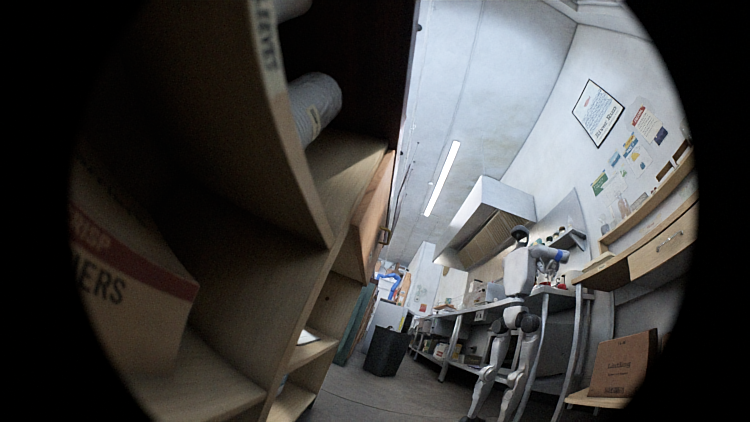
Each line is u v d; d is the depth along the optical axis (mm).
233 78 75
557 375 532
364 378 1143
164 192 292
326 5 195
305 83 223
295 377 521
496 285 1796
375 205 400
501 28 1405
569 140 1401
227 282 222
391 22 209
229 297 210
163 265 74
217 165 187
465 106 2609
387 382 1182
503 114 2425
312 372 547
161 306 63
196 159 208
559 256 724
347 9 200
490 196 2060
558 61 1309
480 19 1423
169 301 72
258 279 234
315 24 230
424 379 1502
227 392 88
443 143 3333
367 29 228
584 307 740
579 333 427
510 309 801
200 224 270
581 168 1186
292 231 268
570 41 956
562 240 1170
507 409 381
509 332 793
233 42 55
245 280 229
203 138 146
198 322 171
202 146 162
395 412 630
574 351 386
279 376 170
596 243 846
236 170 175
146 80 77
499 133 2713
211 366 112
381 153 389
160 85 85
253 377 148
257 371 155
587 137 1077
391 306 2547
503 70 1888
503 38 1511
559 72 1423
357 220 323
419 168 4037
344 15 211
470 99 2480
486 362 1058
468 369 1129
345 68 301
